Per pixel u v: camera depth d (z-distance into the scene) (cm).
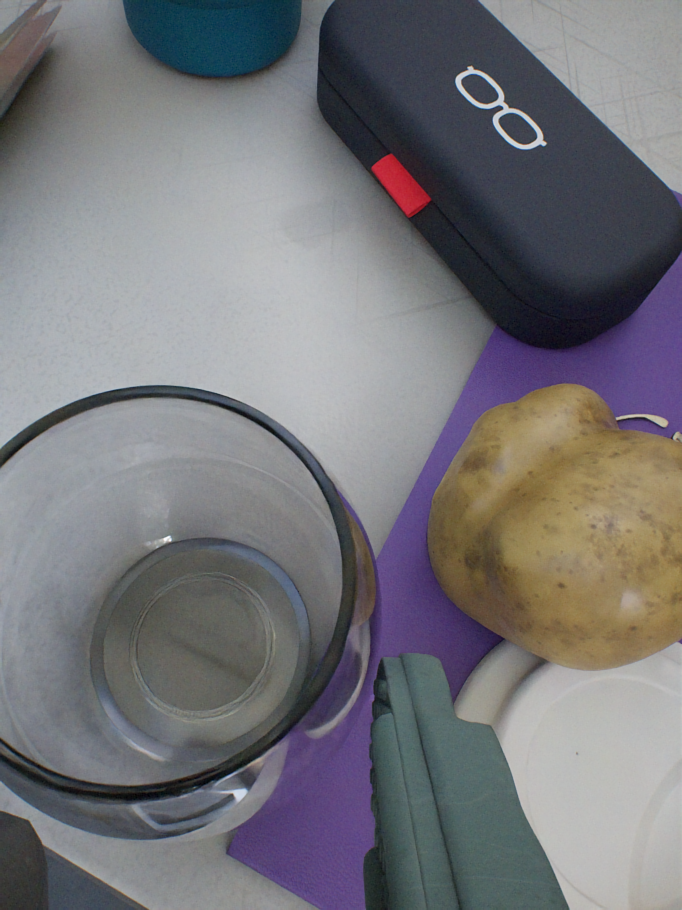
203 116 28.0
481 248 23.4
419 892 7.0
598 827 18.0
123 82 28.3
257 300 25.1
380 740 9.7
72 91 27.9
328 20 25.6
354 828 18.8
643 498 16.2
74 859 18.3
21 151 26.6
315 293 25.4
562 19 32.1
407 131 23.9
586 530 15.6
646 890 18.1
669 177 29.1
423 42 25.2
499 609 17.3
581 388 19.8
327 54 25.5
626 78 31.1
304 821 18.8
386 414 23.8
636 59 31.6
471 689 19.9
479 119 23.9
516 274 22.5
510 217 22.4
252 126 28.1
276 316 24.9
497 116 24.0
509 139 23.6
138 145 27.2
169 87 28.4
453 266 25.4
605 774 18.5
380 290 25.7
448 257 25.4
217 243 25.8
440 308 25.6
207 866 18.5
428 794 8.4
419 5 26.0
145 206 26.1
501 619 17.5
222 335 24.4
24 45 26.7
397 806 8.2
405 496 22.8
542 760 18.5
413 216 26.0
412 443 23.5
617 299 22.3
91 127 27.3
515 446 18.5
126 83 28.3
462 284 26.1
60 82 28.0
